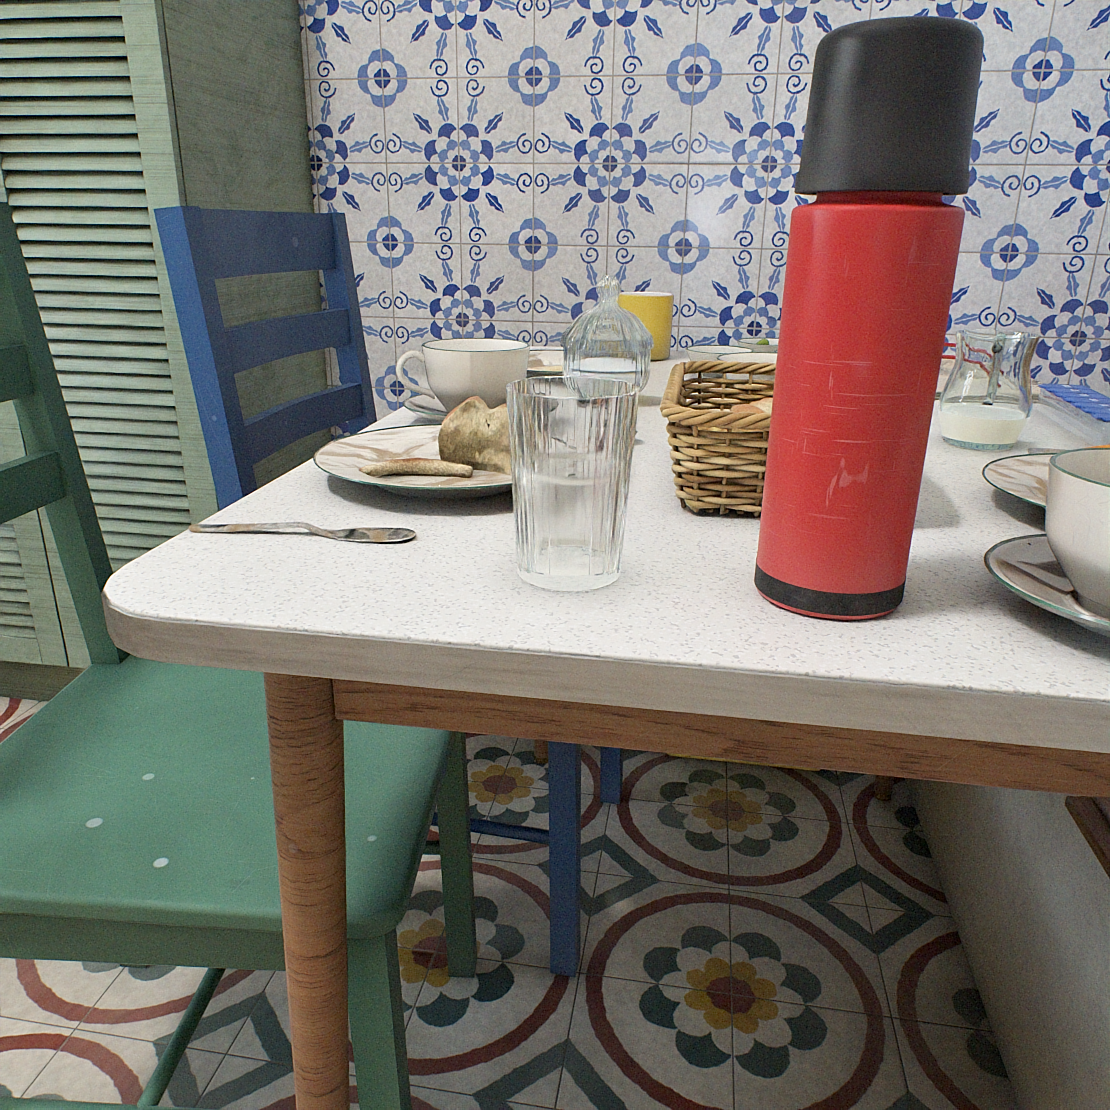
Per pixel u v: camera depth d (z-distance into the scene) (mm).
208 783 810
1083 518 415
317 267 1270
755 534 570
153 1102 786
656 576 499
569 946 1167
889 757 488
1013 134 1586
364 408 1380
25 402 922
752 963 1209
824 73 382
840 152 380
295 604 456
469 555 527
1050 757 472
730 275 1746
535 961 1208
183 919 668
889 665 400
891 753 487
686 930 1265
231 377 1034
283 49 1661
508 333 1859
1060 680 389
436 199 1790
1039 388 1050
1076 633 435
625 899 1321
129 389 1514
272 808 777
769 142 1655
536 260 1798
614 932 1259
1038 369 1712
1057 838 962
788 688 396
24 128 1380
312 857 562
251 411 1639
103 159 1381
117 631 459
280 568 503
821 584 439
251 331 1097
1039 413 968
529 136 1721
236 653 440
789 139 1648
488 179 1760
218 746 868
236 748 865
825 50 381
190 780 814
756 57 1611
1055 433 871
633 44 1637
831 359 404
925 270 386
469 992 1157
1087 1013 867
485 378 816
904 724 393
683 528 580
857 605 439
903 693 388
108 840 734
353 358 1356
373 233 1834
